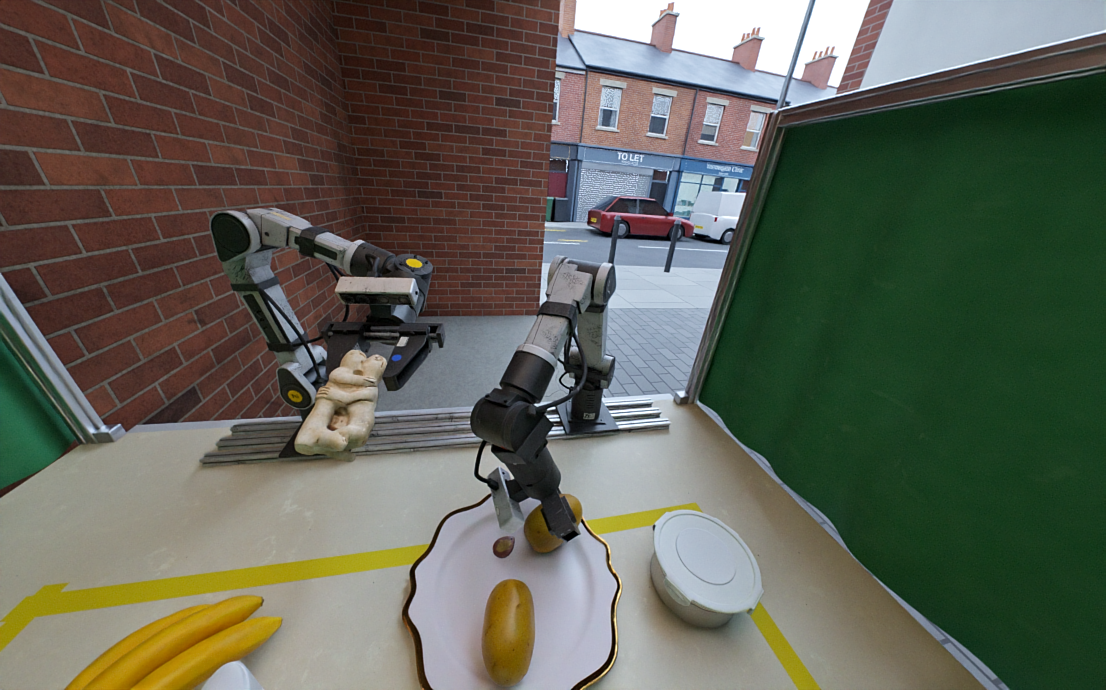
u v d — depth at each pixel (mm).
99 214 765
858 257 520
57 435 586
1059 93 325
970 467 389
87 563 428
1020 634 364
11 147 610
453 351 2631
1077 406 317
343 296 374
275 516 515
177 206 982
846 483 548
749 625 422
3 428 510
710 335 797
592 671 355
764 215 686
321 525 508
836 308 557
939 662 392
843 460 551
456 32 2330
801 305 610
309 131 1832
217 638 318
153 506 511
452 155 2686
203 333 1074
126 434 646
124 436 640
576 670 356
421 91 2448
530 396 382
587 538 501
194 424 691
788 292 632
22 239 625
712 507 590
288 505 535
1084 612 322
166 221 944
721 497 612
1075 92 315
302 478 586
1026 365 344
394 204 2764
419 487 589
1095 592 316
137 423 845
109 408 778
